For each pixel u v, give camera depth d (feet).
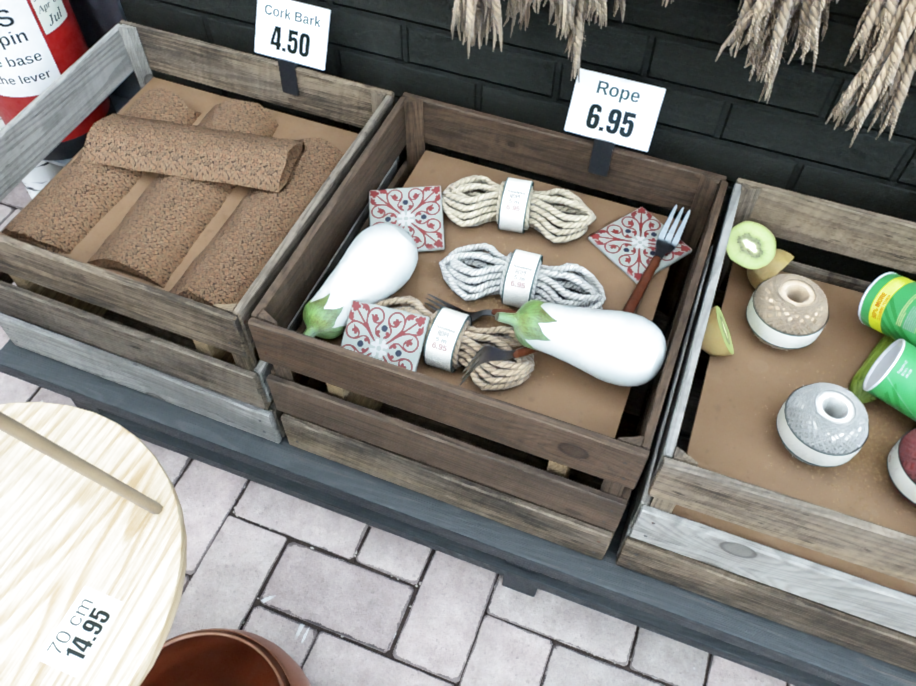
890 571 2.418
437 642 3.724
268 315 2.713
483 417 2.598
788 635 2.976
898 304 2.876
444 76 3.555
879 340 3.148
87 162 3.394
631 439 2.447
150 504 1.814
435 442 2.868
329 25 3.570
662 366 2.701
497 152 3.438
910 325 2.835
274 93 3.651
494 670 3.651
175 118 3.626
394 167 3.679
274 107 4.103
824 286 3.305
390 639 3.731
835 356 3.103
